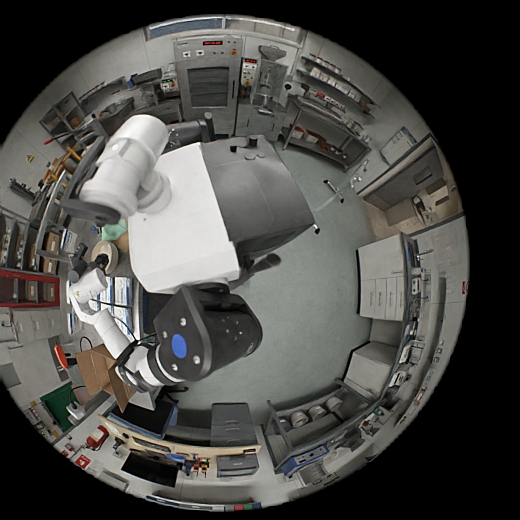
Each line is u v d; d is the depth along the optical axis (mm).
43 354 652
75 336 490
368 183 1318
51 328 903
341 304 1381
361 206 1641
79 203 71
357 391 742
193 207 176
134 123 77
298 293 1400
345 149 1559
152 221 179
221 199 173
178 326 155
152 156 109
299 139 1549
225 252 166
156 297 1157
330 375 1216
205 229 170
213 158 184
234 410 1019
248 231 165
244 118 1303
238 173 177
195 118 1264
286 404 1158
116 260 550
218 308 207
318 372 1236
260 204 168
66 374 966
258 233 164
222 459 371
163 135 107
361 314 1223
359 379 830
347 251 1491
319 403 933
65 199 62
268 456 469
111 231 567
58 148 760
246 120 1336
